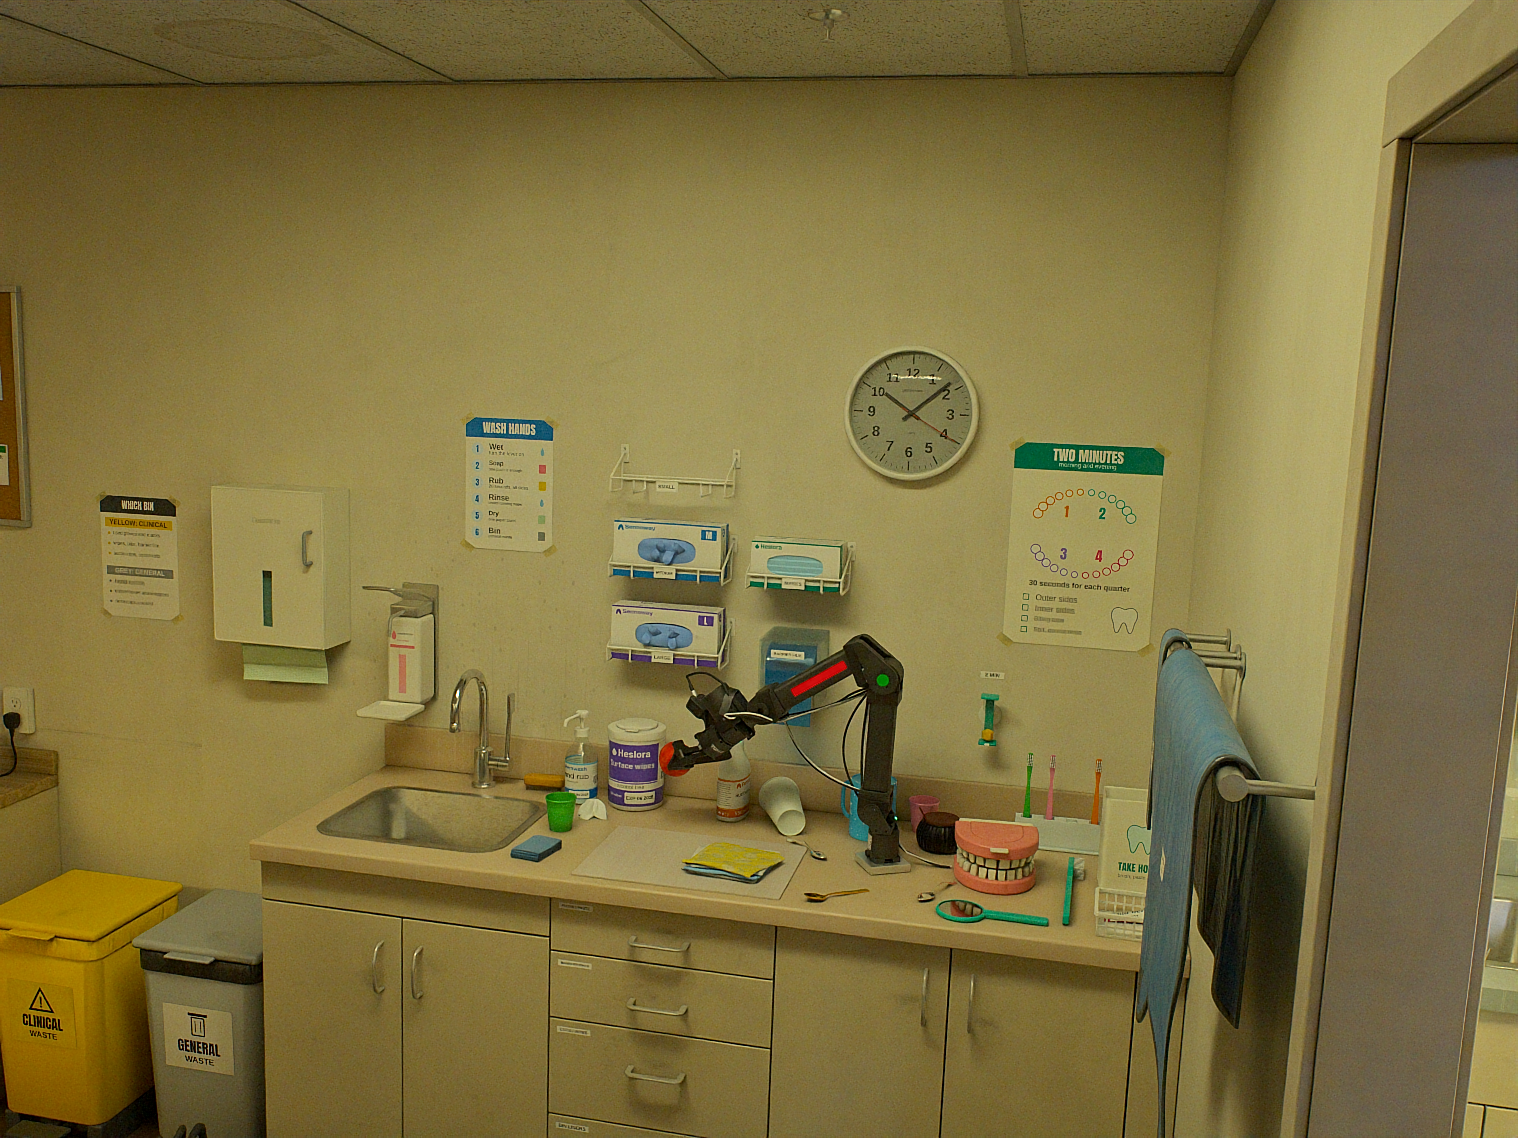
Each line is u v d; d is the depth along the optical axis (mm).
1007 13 2217
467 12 2354
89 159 3183
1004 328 2772
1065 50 2471
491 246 2993
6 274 3276
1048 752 2874
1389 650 1205
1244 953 1392
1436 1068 1247
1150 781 2083
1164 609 2780
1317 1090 1274
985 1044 2430
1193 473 2730
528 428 3031
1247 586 1947
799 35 2429
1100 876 2575
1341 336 1396
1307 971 1274
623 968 2569
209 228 3139
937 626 2889
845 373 2858
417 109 2987
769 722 2655
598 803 2897
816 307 2852
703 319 2909
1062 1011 2390
